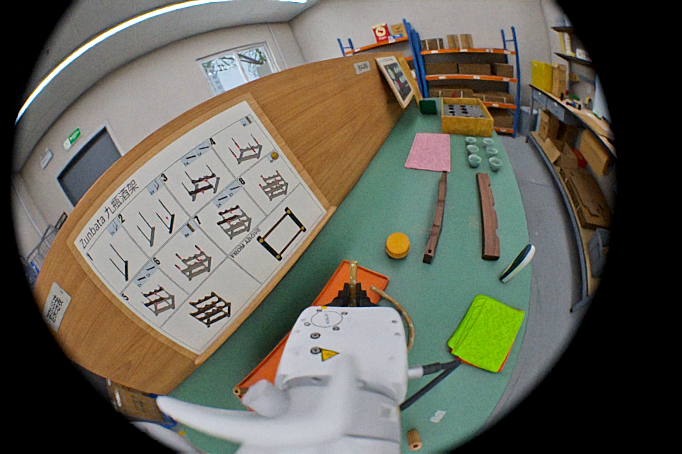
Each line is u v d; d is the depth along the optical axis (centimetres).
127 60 99.3
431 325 21.6
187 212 22.1
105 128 107.7
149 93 144.0
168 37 124.9
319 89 45.3
